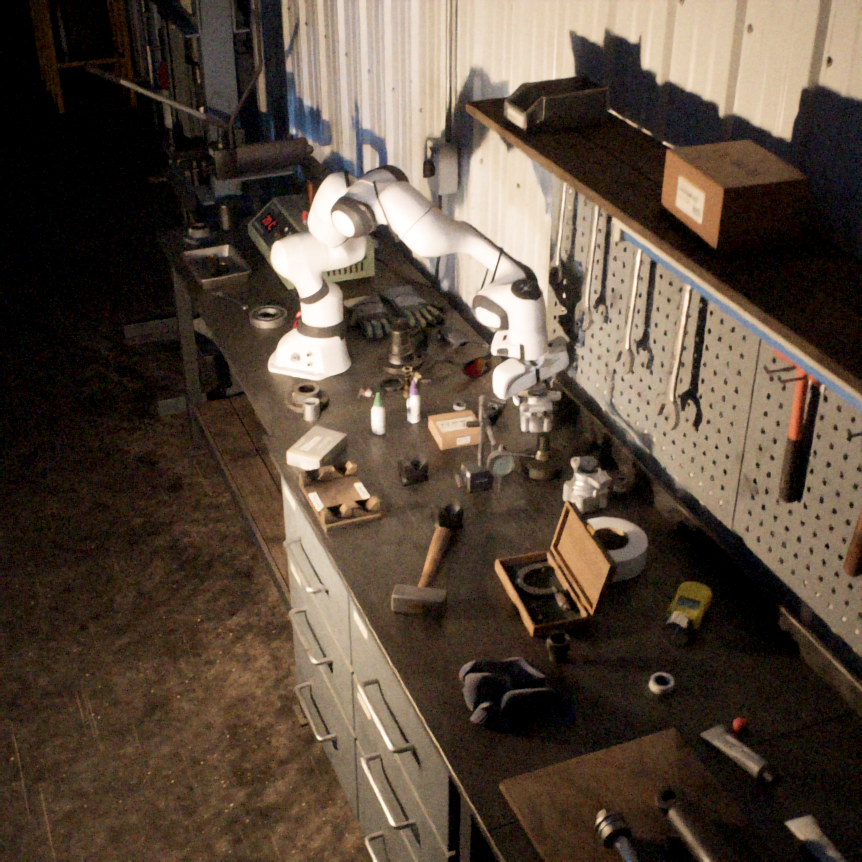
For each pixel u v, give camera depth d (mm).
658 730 2277
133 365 5309
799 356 1941
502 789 2150
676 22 2509
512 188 3356
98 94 8477
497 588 2618
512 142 2641
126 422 4921
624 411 2910
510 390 3037
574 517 2618
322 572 2890
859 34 2037
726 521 2596
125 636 3860
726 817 2093
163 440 4810
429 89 3774
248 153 4458
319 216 3137
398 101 4023
